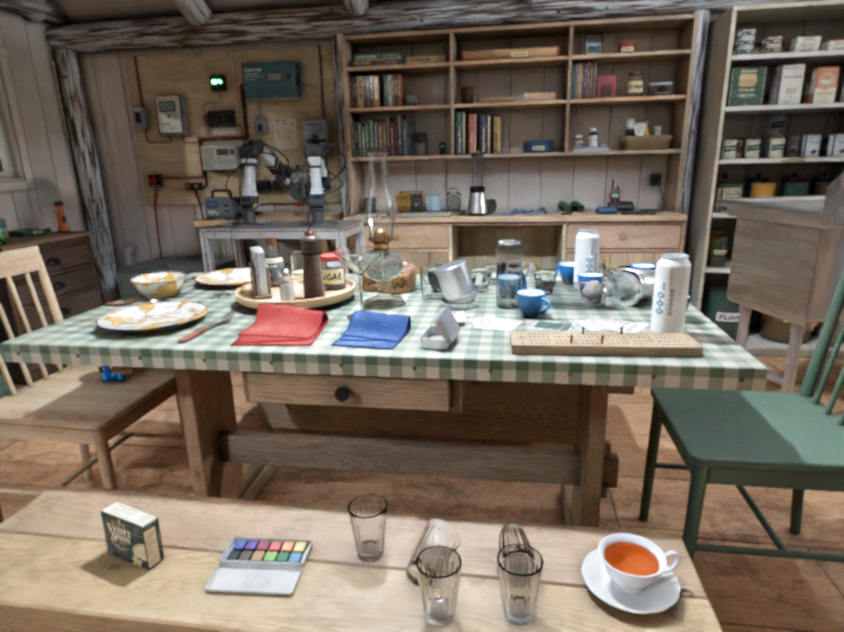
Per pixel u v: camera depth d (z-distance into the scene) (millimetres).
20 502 1938
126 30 3399
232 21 3284
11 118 3263
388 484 1989
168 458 2203
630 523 1748
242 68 3381
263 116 3505
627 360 1047
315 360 1131
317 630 830
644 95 3168
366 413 2143
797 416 1443
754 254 2247
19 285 2889
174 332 1292
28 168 3373
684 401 1546
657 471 2028
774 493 1881
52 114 3555
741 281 2330
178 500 1159
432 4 3097
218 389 1688
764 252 2193
